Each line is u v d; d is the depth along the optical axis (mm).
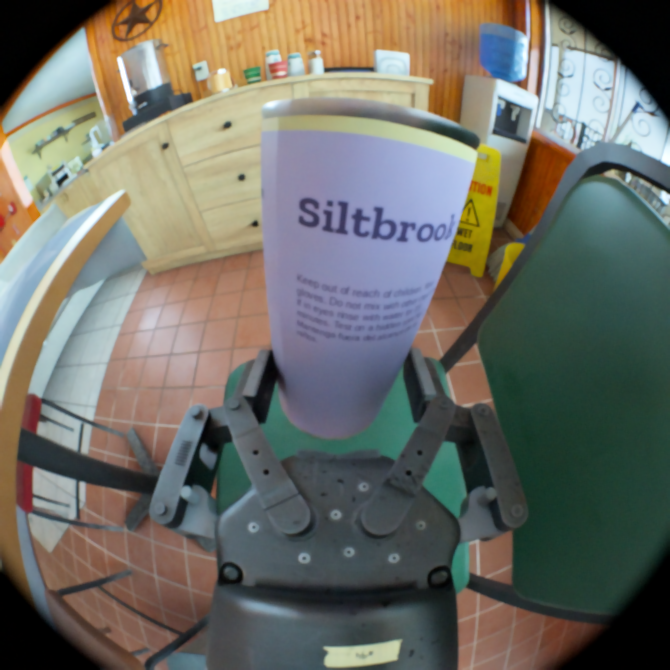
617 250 76
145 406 838
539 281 161
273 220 73
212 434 103
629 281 70
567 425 124
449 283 1076
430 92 865
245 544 58
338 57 713
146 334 1046
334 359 100
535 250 163
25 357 100
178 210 982
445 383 351
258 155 829
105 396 866
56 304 145
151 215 962
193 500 71
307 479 79
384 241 64
